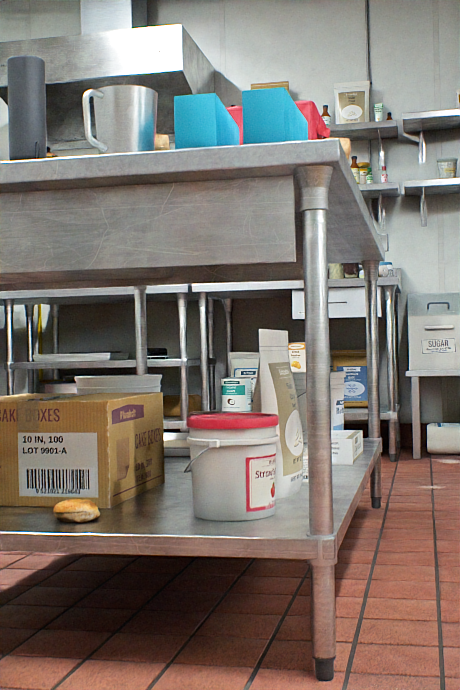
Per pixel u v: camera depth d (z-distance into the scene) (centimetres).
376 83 513.0
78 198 166.5
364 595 204.7
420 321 453.5
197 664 161.7
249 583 216.4
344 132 494.2
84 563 240.9
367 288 314.5
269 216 159.1
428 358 452.7
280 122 155.1
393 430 441.6
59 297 479.0
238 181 160.3
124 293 466.9
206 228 161.5
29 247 168.4
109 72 467.8
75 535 159.6
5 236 169.4
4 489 190.2
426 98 507.3
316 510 151.3
